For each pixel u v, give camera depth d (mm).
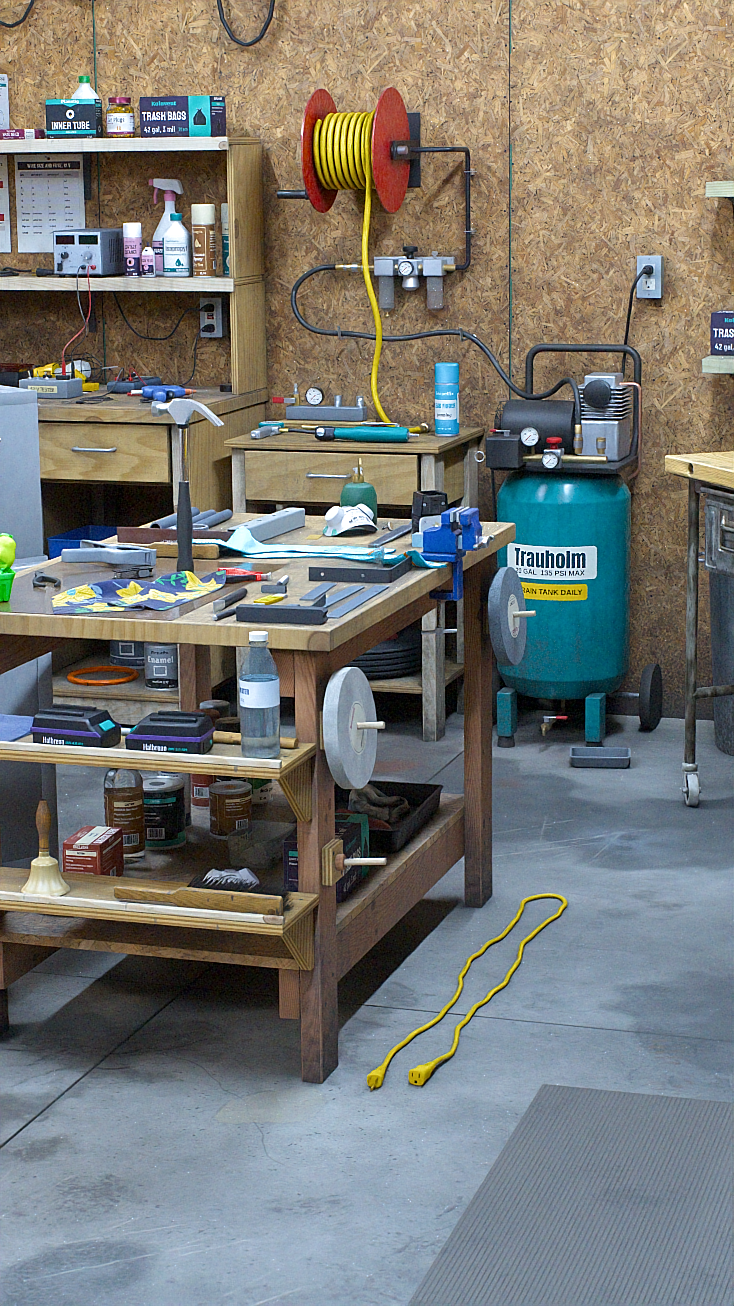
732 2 6415
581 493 6358
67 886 4157
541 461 6351
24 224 7154
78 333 6822
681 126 6518
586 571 6388
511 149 6671
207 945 4245
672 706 6836
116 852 4622
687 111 6506
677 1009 4540
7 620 4166
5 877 4242
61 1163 3883
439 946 4915
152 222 7035
